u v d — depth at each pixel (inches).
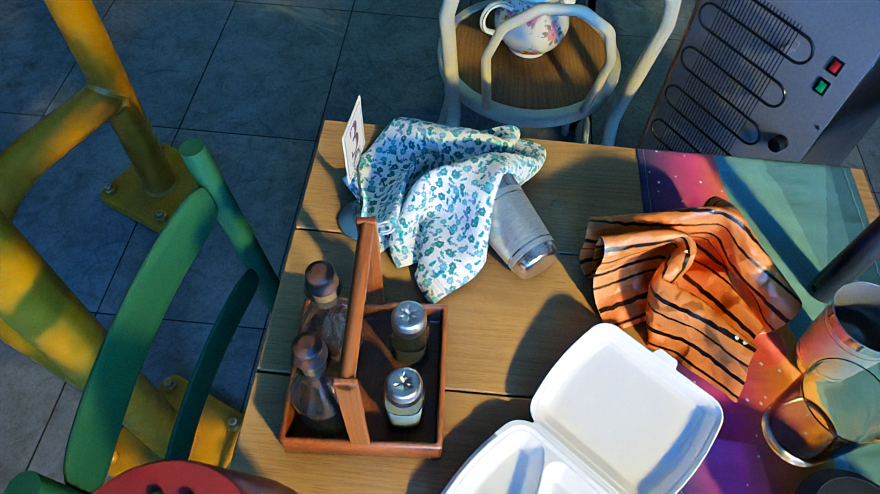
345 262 29.02
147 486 9.45
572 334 27.44
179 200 65.99
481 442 24.70
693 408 24.76
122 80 55.03
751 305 28.13
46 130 51.57
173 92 76.38
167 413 46.61
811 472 24.50
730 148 48.22
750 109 45.11
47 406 54.76
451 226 28.75
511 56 54.93
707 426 24.09
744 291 28.33
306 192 31.16
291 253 29.17
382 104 76.63
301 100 76.48
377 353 26.34
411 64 80.80
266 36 82.71
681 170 32.86
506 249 27.72
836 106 39.60
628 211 31.28
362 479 23.76
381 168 31.98
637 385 25.38
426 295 27.89
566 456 23.60
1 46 79.70
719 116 47.74
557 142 33.67
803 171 33.11
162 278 26.16
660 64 82.65
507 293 28.44
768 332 27.83
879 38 35.67
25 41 80.39
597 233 27.57
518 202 28.03
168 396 54.35
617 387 25.40
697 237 28.74
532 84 53.11
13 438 53.16
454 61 46.18
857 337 26.20
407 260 28.76
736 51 42.63
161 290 26.20
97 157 70.34
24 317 31.21
